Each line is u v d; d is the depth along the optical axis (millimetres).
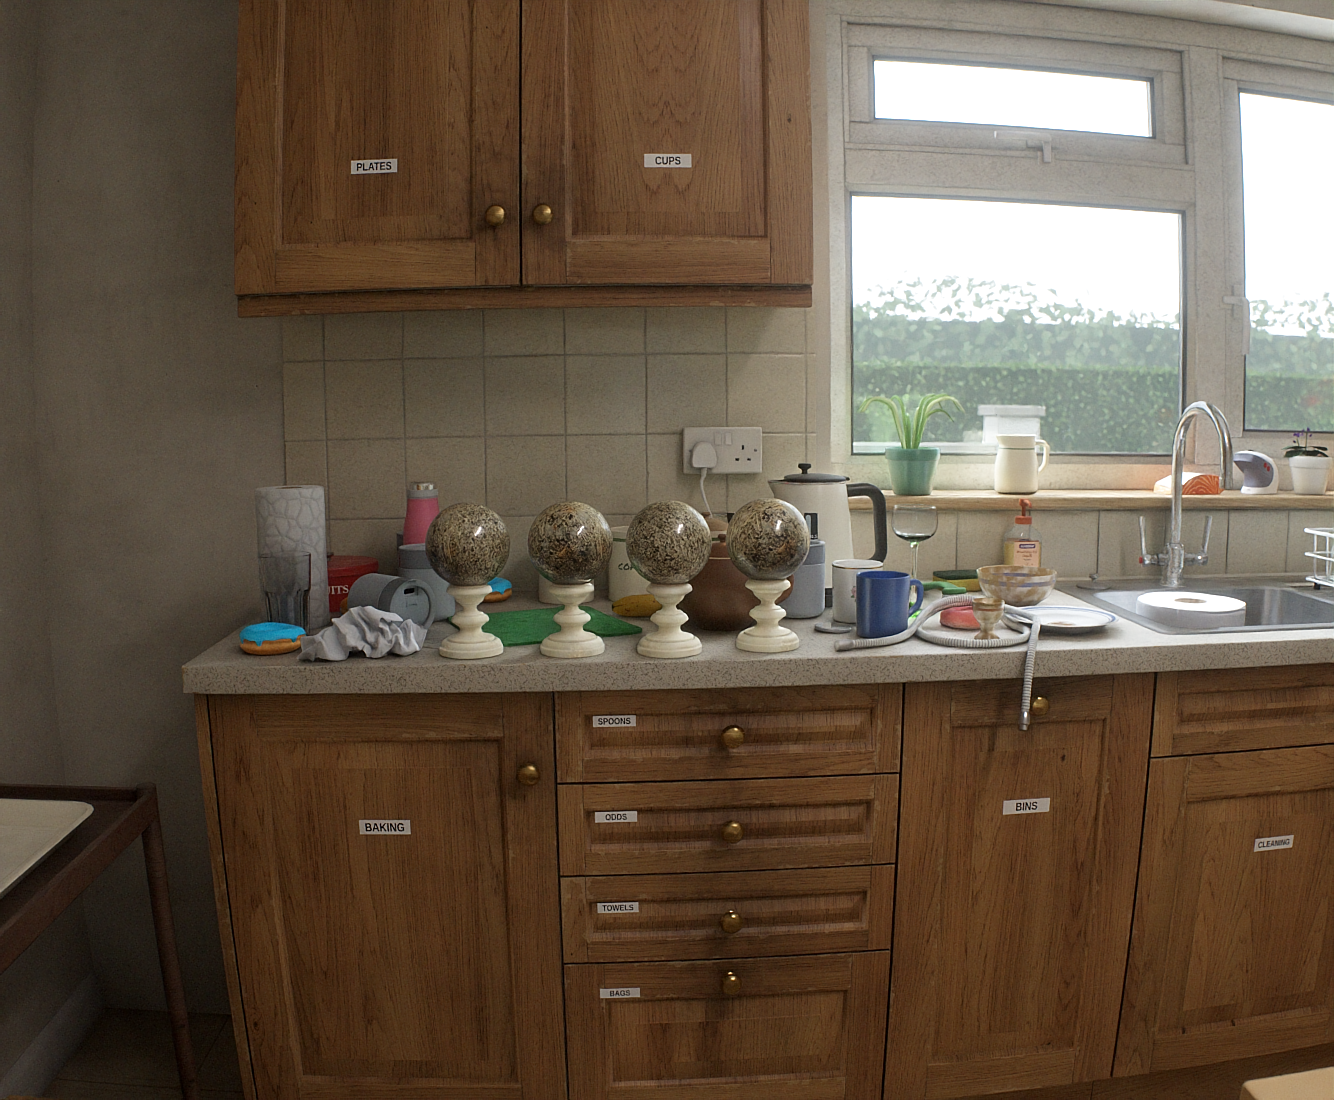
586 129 1810
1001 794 1705
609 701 1649
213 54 2048
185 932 2282
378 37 1766
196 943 2287
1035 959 1748
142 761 2228
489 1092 1725
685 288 1872
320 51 1764
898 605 1719
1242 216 2376
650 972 1710
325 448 2158
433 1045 1710
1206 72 2290
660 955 1707
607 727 1657
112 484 2150
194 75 2051
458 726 1642
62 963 2132
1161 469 2404
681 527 1592
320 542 1844
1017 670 1636
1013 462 2254
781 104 1818
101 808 1552
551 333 2154
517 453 2181
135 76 2043
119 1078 2028
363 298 1844
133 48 2035
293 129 1783
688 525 1597
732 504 2217
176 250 2097
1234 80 2316
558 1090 1731
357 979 1688
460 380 2156
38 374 2111
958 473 2379
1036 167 2301
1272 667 1704
